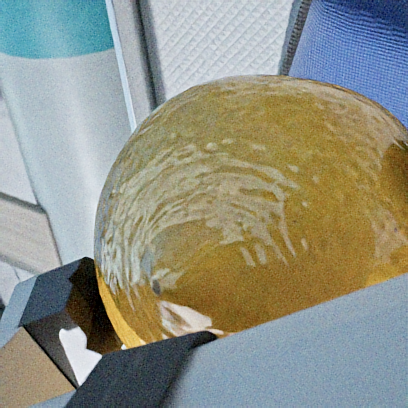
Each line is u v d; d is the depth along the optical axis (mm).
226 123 116
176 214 112
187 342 89
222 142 115
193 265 106
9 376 128
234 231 109
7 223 1877
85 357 134
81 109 1540
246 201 110
